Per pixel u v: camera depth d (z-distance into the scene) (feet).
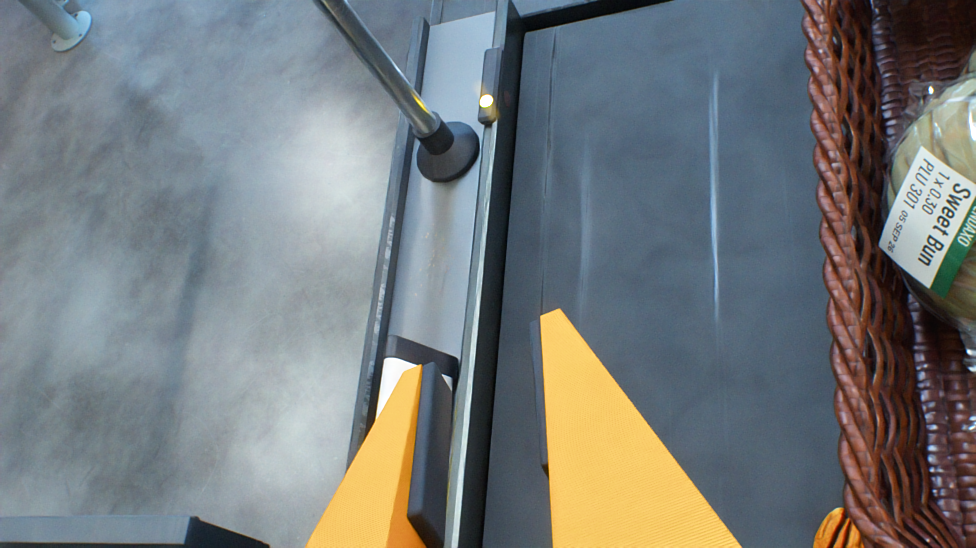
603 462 0.308
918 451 1.204
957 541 1.163
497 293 1.630
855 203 1.190
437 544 0.355
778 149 1.547
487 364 1.556
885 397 1.118
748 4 1.703
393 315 1.664
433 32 1.948
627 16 1.805
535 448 1.483
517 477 1.473
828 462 1.299
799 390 1.359
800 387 1.360
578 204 1.656
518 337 1.585
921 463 1.195
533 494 1.450
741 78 1.638
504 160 1.730
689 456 1.380
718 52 1.682
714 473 1.355
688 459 1.379
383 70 1.545
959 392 1.255
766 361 1.397
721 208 1.540
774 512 1.298
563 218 1.656
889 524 0.966
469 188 1.724
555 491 0.305
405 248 1.721
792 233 1.471
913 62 1.500
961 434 1.225
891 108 1.478
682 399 1.423
